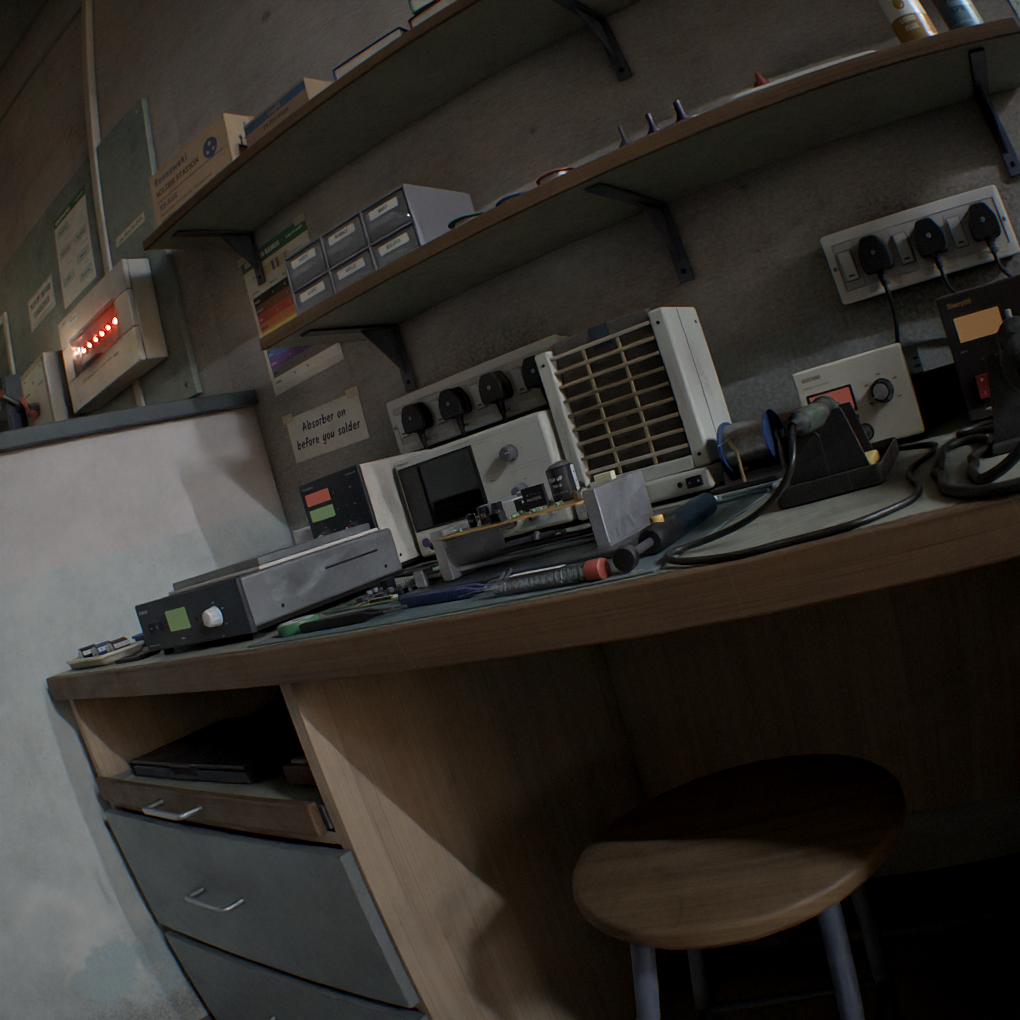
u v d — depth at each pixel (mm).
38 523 1174
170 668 838
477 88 1185
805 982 987
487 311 1258
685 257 1059
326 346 1456
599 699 1153
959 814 965
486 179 1211
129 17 1684
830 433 583
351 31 1296
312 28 1345
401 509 1203
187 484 1435
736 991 1035
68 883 1037
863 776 651
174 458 1423
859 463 575
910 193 872
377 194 1332
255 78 1449
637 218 1092
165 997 1091
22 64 2097
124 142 1709
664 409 953
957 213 812
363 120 1193
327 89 1071
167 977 1112
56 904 1004
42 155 2019
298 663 705
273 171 1271
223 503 1492
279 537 1581
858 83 707
